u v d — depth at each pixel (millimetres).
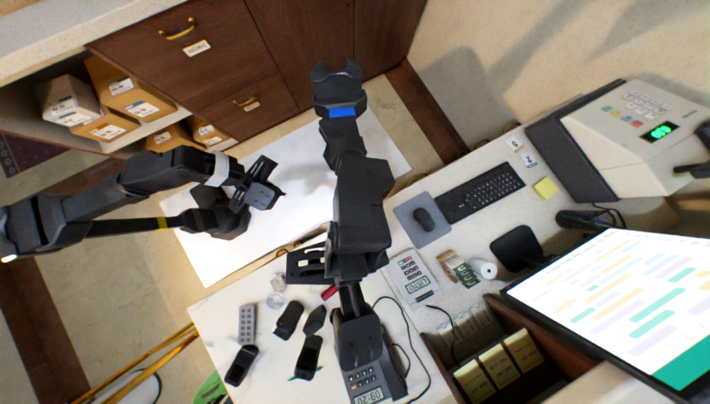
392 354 519
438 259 571
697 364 236
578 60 656
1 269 1246
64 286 1270
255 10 672
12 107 683
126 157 980
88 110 744
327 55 1007
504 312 501
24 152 1359
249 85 939
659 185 439
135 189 240
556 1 629
